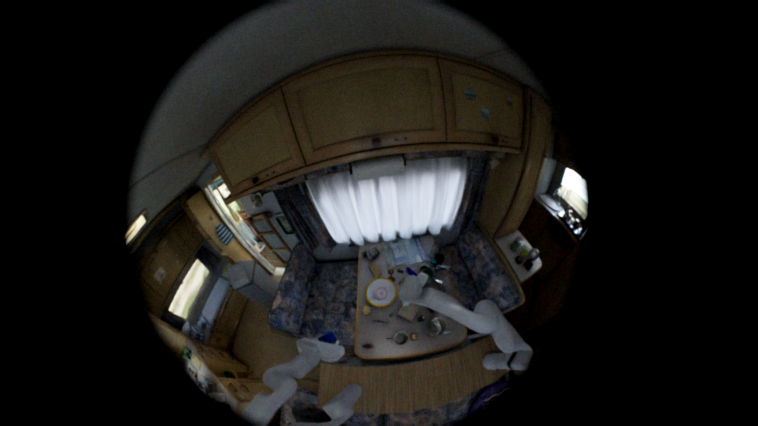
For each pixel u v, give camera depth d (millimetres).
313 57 217
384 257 1052
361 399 260
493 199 673
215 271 1445
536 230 688
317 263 1466
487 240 751
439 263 785
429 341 472
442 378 253
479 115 310
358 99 360
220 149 436
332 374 404
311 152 485
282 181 570
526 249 485
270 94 317
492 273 587
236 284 1071
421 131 409
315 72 283
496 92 204
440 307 306
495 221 672
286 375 161
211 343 535
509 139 314
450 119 354
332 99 361
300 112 382
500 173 548
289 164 515
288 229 1186
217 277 1464
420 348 457
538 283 508
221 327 837
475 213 816
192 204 773
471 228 882
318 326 878
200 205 888
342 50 211
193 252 1043
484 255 707
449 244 1251
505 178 511
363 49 218
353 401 198
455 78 242
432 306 325
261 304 1376
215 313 881
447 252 1161
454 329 468
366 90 337
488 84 198
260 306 1444
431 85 286
